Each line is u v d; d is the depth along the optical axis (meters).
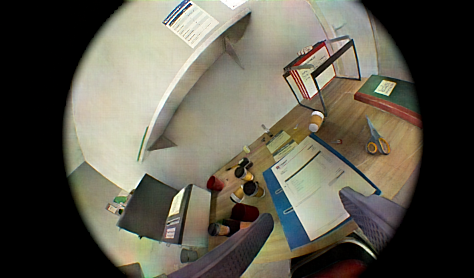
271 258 0.199
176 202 0.642
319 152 0.281
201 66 0.360
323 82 0.449
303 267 0.151
